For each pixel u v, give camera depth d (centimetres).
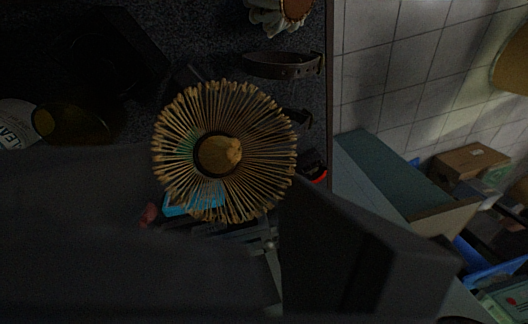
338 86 124.6
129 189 6.9
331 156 49.4
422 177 104.2
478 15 117.2
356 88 128.0
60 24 25.9
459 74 138.3
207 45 30.4
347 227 5.7
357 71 121.4
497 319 120.9
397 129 156.5
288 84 36.6
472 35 123.5
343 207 6.5
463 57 131.1
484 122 172.9
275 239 55.3
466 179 169.0
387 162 116.7
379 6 103.2
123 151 6.4
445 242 90.3
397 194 99.1
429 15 111.1
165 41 29.0
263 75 25.8
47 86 29.4
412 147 172.6
